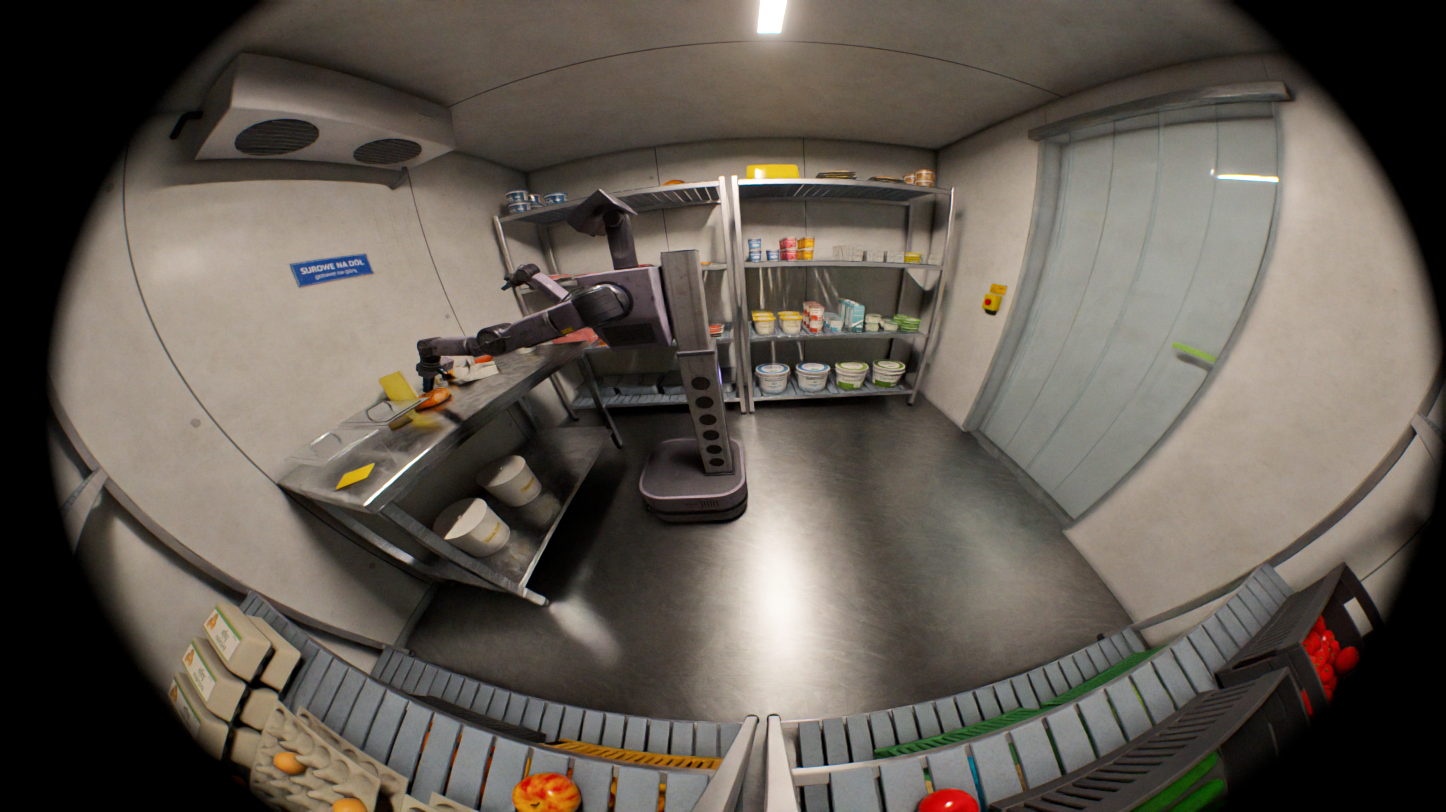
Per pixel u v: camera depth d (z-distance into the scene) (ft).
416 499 2.806
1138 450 2.313
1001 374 4.724
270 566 0.872
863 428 6.056
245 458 0.949
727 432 3.655
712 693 1.907
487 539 2.716
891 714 1.344
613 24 1.101
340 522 1.666
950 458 4.932
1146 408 2.225
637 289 2.201
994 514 3.635
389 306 2.544
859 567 3.205
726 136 4.282
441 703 1.053
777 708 1.745
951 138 3.672
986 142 3.154
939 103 2.538
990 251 4.133
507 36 0.892
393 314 2.619
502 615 2.501
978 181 3.762
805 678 2.018
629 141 4.054
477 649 2.022
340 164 1.270
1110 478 2.670
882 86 2.342
